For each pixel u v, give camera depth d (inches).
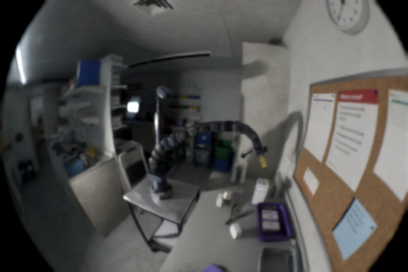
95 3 11.86
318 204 13.72
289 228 17.50
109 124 44.31
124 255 28.68
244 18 31.23
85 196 29.77
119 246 32.17
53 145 39.99
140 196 29.33
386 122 3.61
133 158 59.85
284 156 36.96
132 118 139.71
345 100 10.76
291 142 32.72
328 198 11.78
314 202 15.04
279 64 35.09
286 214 21.30
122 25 29.51
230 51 64.86
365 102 6.80
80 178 29.05
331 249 5.93
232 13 29.26
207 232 20.92
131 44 48.19
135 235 41.69
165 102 137.18
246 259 14.37
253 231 20.77
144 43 50.54
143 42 49.14
